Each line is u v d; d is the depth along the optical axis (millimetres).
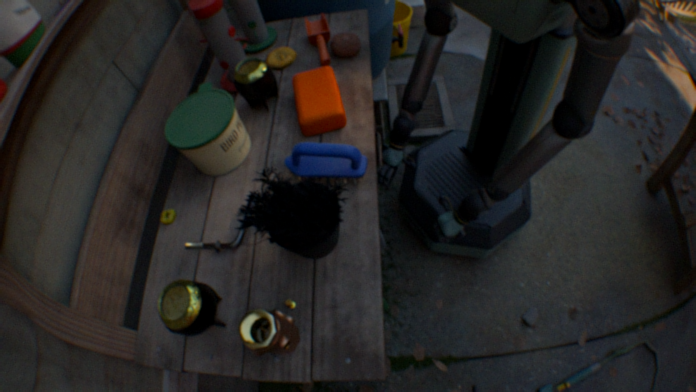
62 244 484
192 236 633
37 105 360
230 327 536
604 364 1076
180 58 809
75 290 447
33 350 294
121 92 671
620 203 1401
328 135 713
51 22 283
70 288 484
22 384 263
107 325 472
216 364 507
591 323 1172
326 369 488
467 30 2129
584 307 1210
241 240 605
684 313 1042
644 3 2333
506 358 1170
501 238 1215
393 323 1297
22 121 316
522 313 1244
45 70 363
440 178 1297
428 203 1255
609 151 1547
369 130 706
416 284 1362
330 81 725
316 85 724
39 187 430
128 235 603
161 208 811
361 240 587
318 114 679
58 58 396
